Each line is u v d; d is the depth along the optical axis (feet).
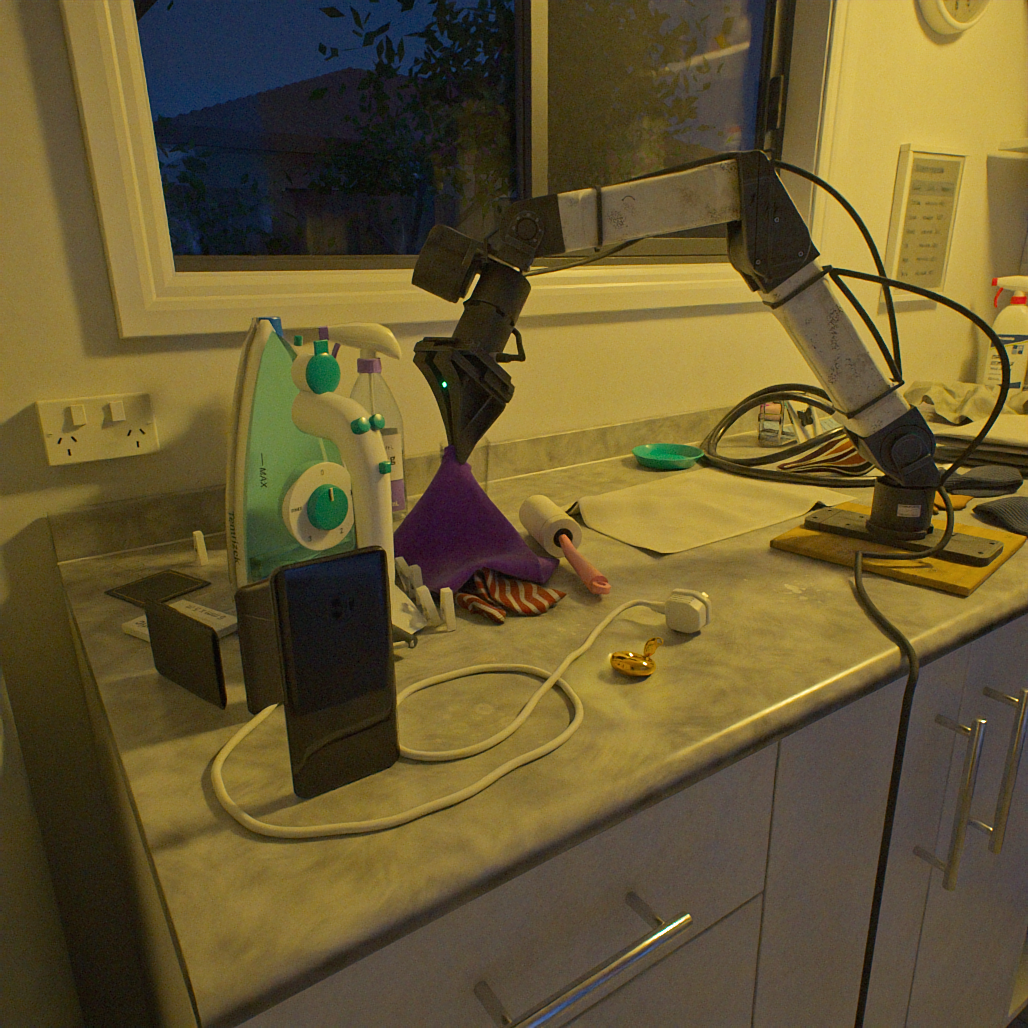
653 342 4.443
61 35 2.620
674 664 2.133
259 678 1.883
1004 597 2.534
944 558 2.768
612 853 1.775
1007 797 2.722
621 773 1.682
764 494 3.572
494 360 2.636
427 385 3.699
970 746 2.474
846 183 5.034
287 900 1.362
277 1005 1.350
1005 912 3.445
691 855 1.959
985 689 2.717
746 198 2.503
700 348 4.667
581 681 2.053
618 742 1.790
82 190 2.753
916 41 5.064
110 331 2.906
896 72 5.032
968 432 4.235
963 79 5.443
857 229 5.214
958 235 5.898
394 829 1.527
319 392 2.104
